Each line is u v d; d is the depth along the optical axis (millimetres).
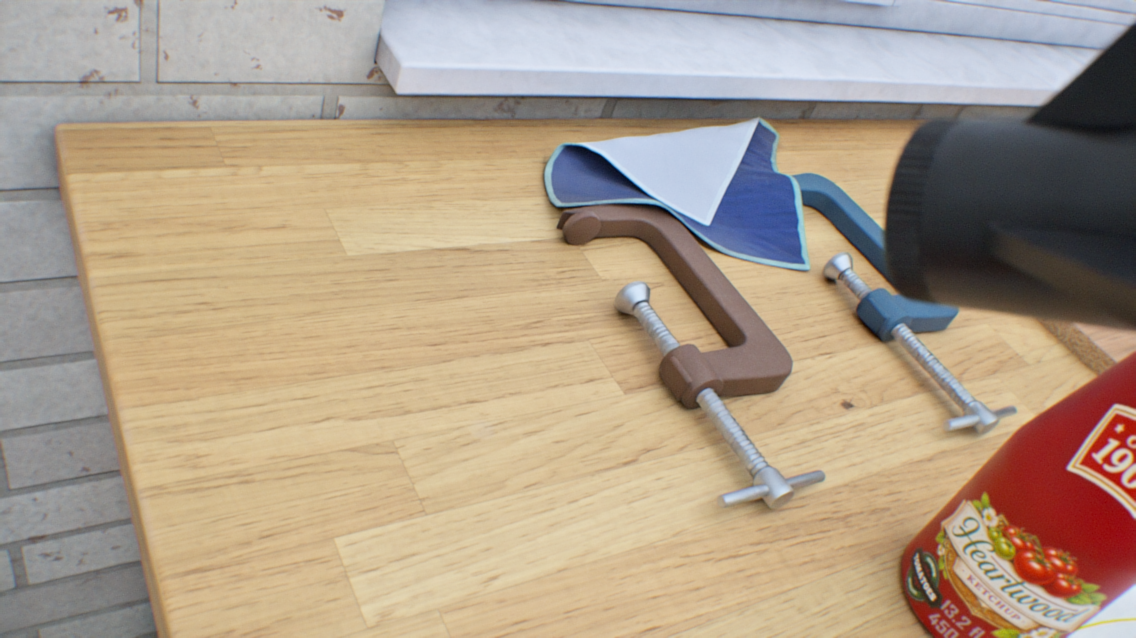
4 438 677
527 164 635
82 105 523
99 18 492
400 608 364
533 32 646
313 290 481
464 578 382
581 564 405
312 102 593
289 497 386
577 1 706
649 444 472
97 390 686
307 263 495
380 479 406
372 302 488
